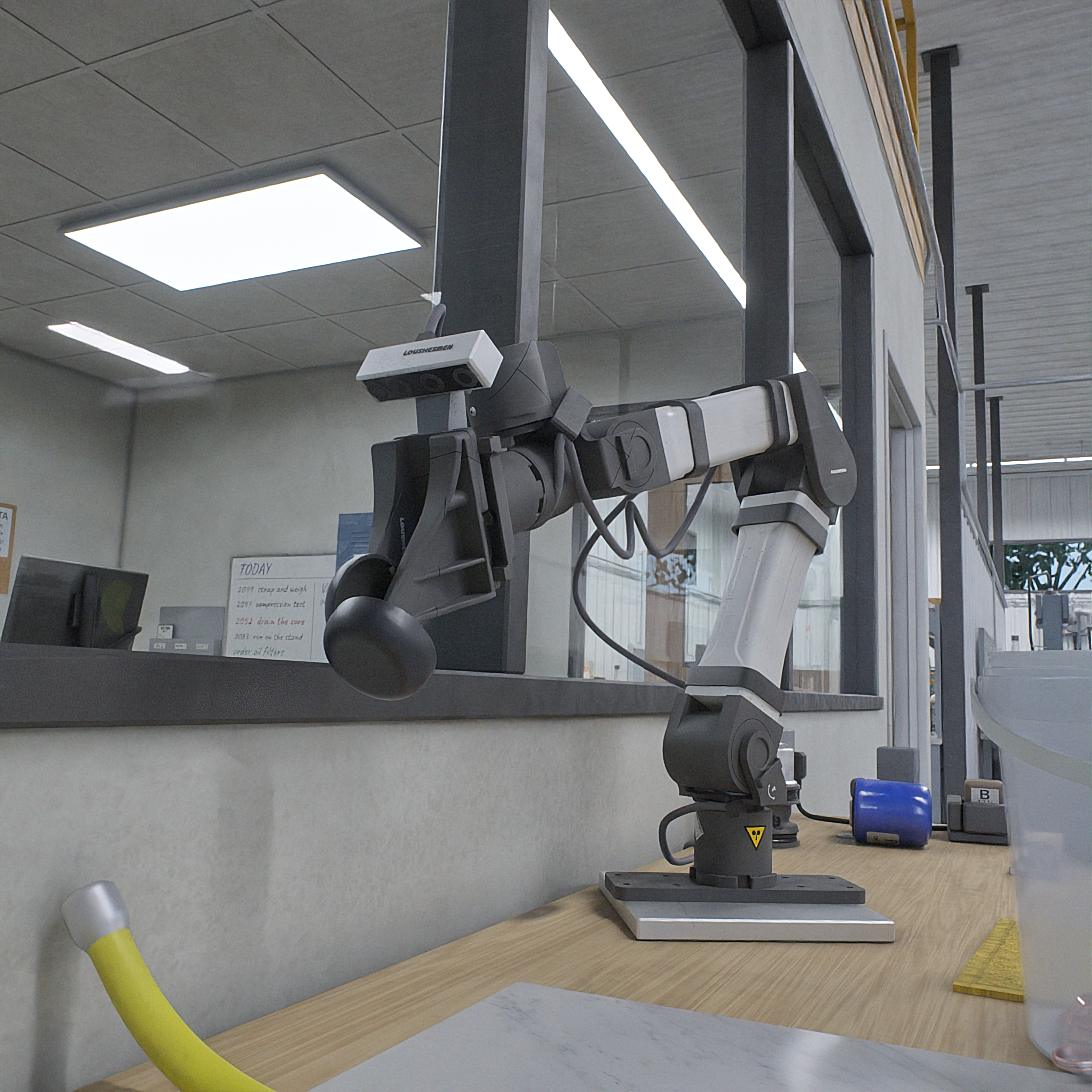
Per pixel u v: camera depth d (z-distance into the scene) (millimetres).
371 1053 486
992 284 8498
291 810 592
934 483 15845
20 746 436
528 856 861
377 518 615
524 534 882
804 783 1854
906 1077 475
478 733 790
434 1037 509
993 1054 512
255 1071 458
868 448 2793
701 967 660
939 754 5034
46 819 446
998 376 10879
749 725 806
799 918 743
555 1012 555
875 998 603
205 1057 404
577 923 774
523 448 689
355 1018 536
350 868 640
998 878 1033
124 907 445
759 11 1870
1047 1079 477
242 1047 487
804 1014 568
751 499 915
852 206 2602
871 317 2840
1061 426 12733
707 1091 451
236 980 548
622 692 1031
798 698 1771
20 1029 431
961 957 707
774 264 1896
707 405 817
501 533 622
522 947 696
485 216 912
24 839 436
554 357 714
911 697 3775
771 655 847
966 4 5084
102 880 448
